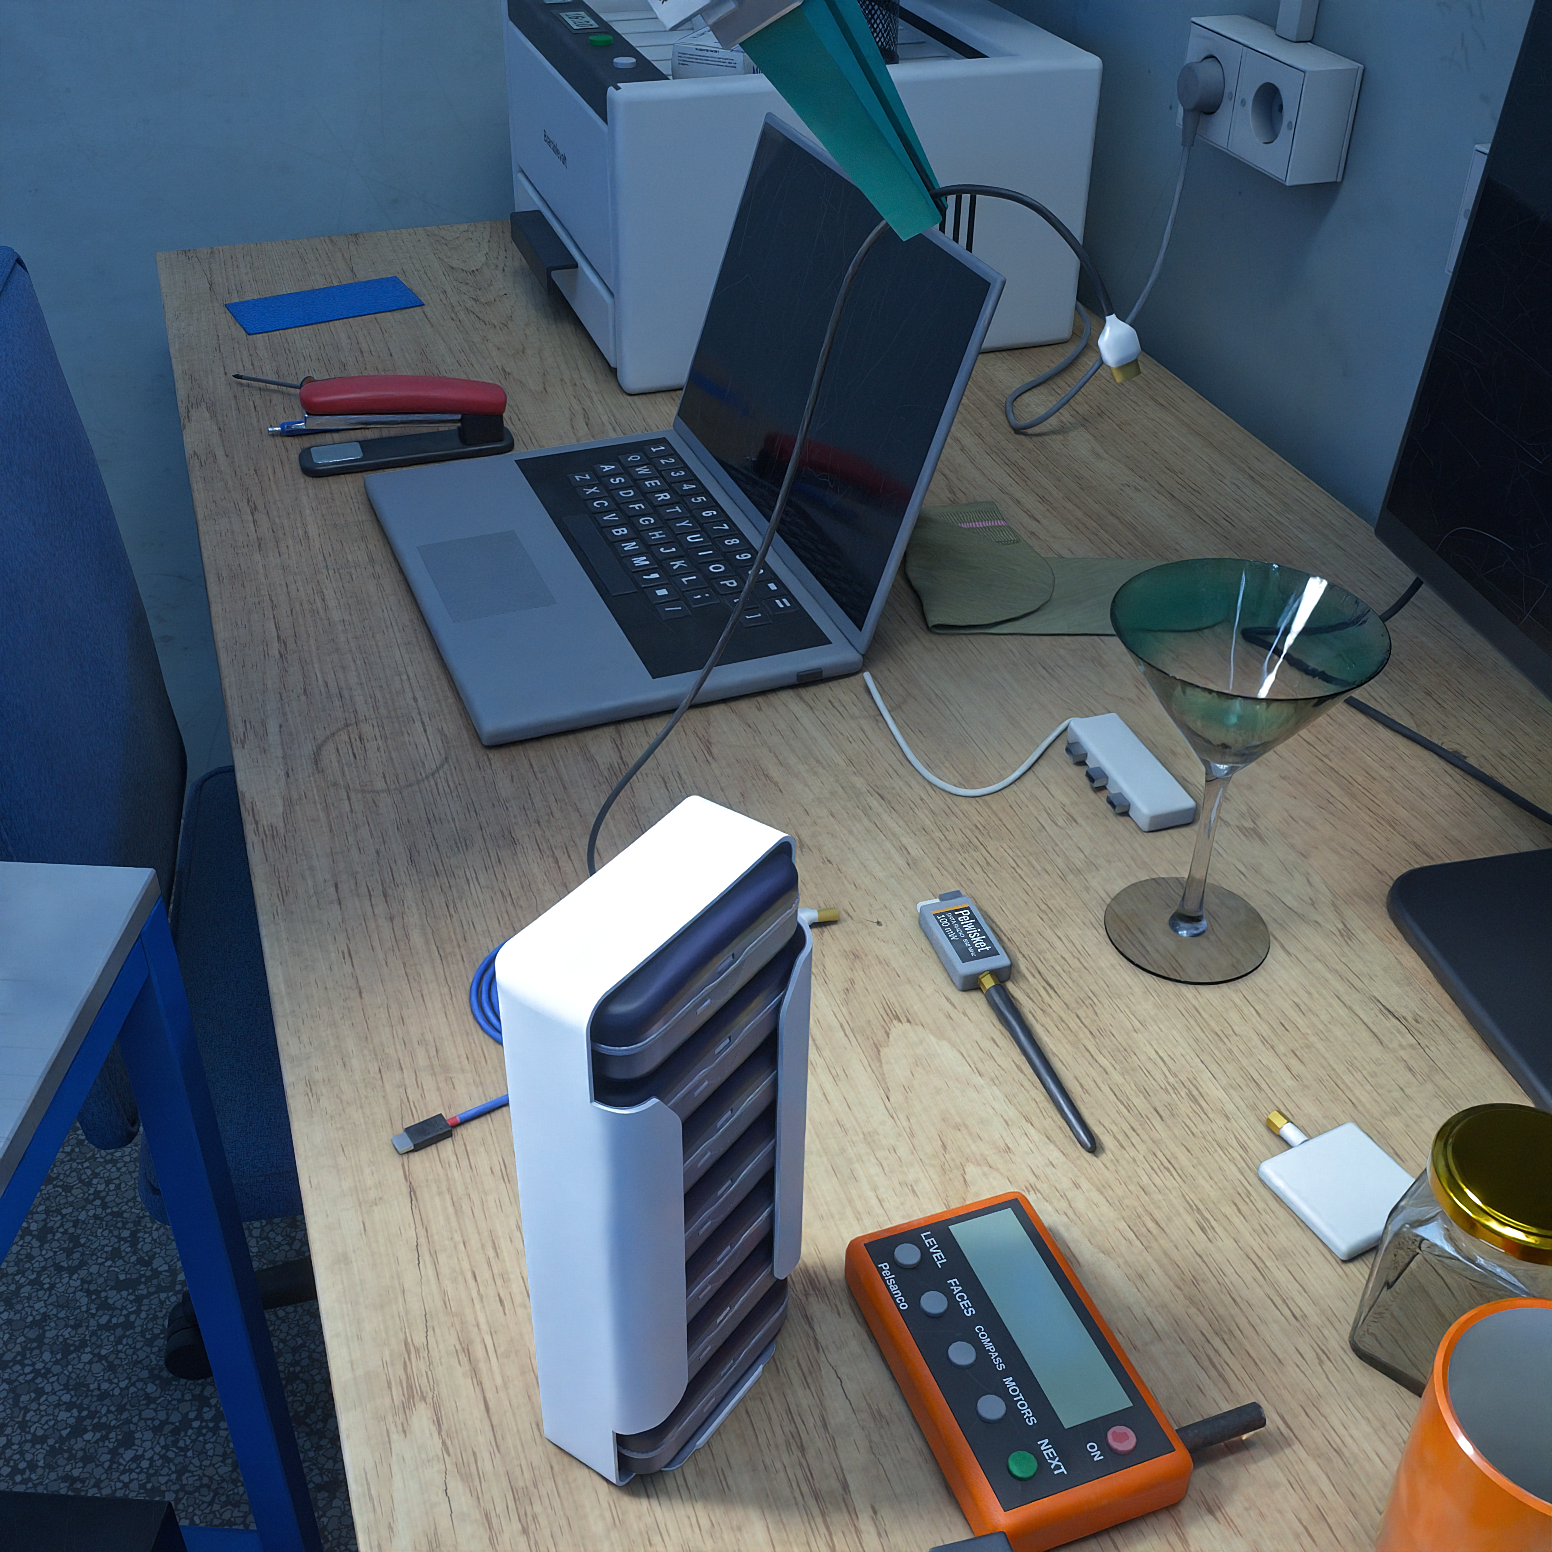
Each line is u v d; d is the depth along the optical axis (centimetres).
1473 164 99.4
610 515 113.7
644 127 122.0
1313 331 124.0
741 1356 61.9
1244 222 129.6
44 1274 156.7
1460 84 105.6
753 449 113.7
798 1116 57.6
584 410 131.2
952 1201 70.1
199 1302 97.6
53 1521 103.1
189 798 139.6
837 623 103.0
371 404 119.7
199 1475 140.9
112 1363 149.3
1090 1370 60.8
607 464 119.9
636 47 142.5
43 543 105.9
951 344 94.0
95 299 165.3
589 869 78.4
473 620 103.0
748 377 114.9
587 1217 51.3
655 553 109.8
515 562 108.7
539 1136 50.7
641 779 93.1
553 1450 60.8
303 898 84.7
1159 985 80.7
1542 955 80.9
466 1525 58.4
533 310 147.5
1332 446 124.3
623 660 99.7
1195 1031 78.2
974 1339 61.8
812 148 109.1
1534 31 78.2
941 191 62.2
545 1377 58.0
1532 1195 58.1
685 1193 54.1
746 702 99.3
